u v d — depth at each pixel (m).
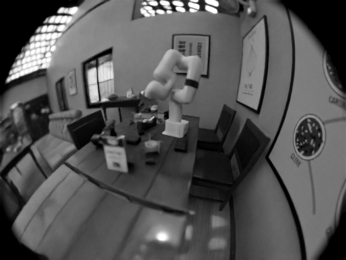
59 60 1.314
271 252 0.216
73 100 2.062
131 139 0.567
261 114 0.663
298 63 0.162
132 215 0.254
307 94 0.178
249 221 0.549
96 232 0.186
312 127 0.182
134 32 1.016
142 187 0.342
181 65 0.469
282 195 0.336
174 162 0.460
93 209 0.242
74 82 1.709
